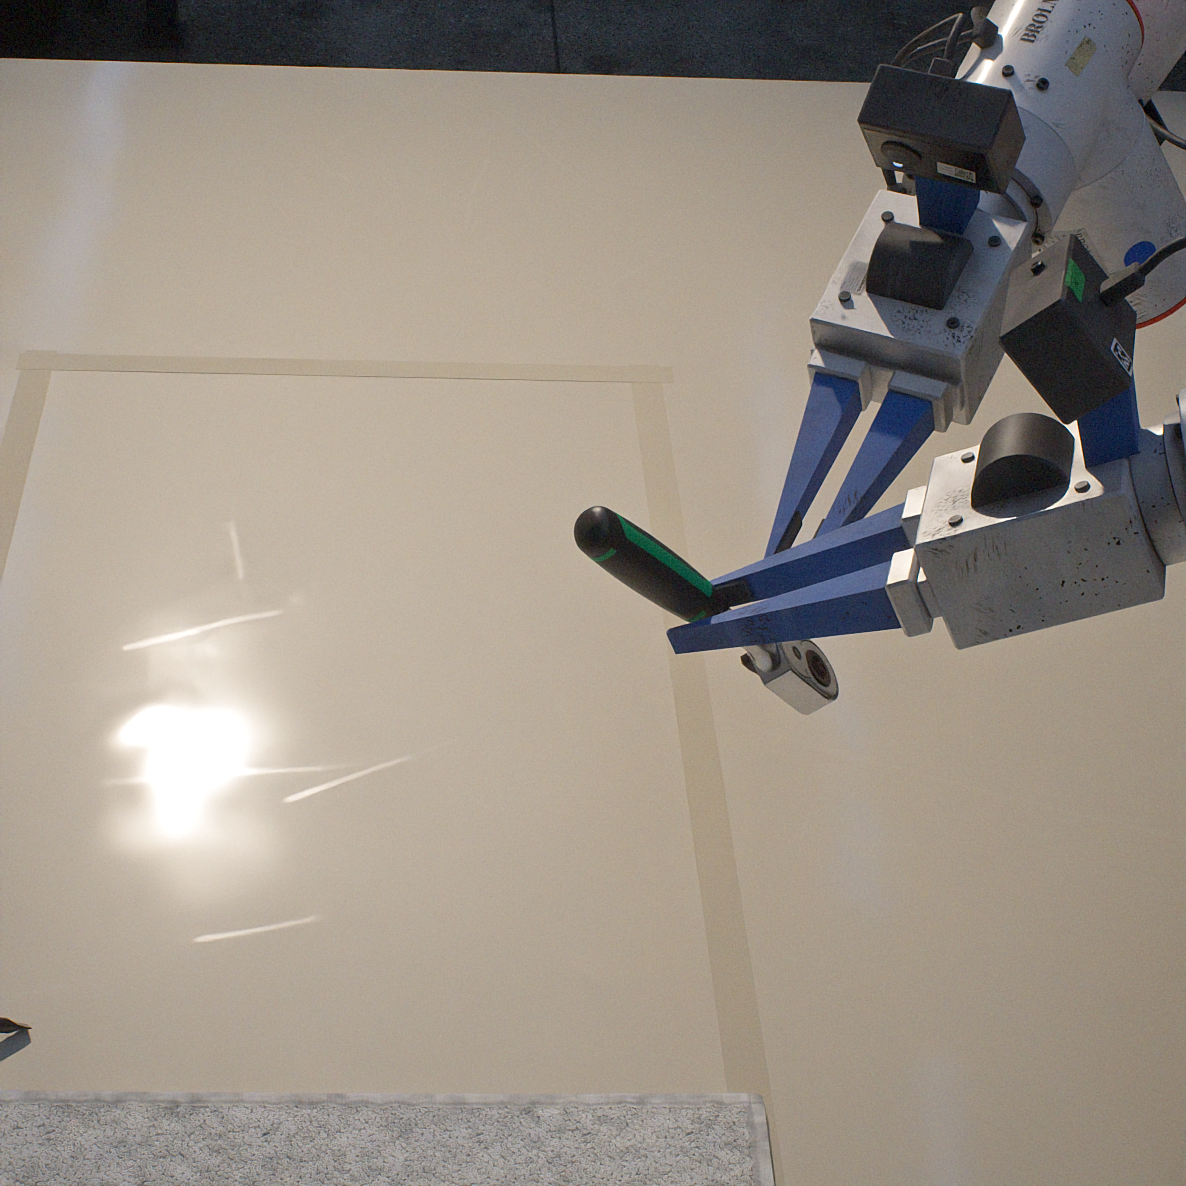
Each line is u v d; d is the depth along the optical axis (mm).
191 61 3912
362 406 1655
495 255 1826
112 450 1598
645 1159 1151
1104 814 1366
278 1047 1200
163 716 1391
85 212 1845
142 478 1575
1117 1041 1232
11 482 1564
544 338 1736
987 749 1405
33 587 1479
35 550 1509
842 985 1252
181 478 1577
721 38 4082
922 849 1336
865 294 1222
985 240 1228
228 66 2054
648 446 1634
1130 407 1021
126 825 1319
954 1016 1239
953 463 1096
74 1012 1211
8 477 1568
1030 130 1254
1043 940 1285
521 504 1574
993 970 1266
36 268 1777
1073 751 1408
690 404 1678
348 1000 1227
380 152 1946
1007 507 1040
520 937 1268
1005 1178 1159
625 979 1248
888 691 1443
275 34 4007
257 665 1432
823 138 2005
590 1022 1223
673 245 1851
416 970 1245
